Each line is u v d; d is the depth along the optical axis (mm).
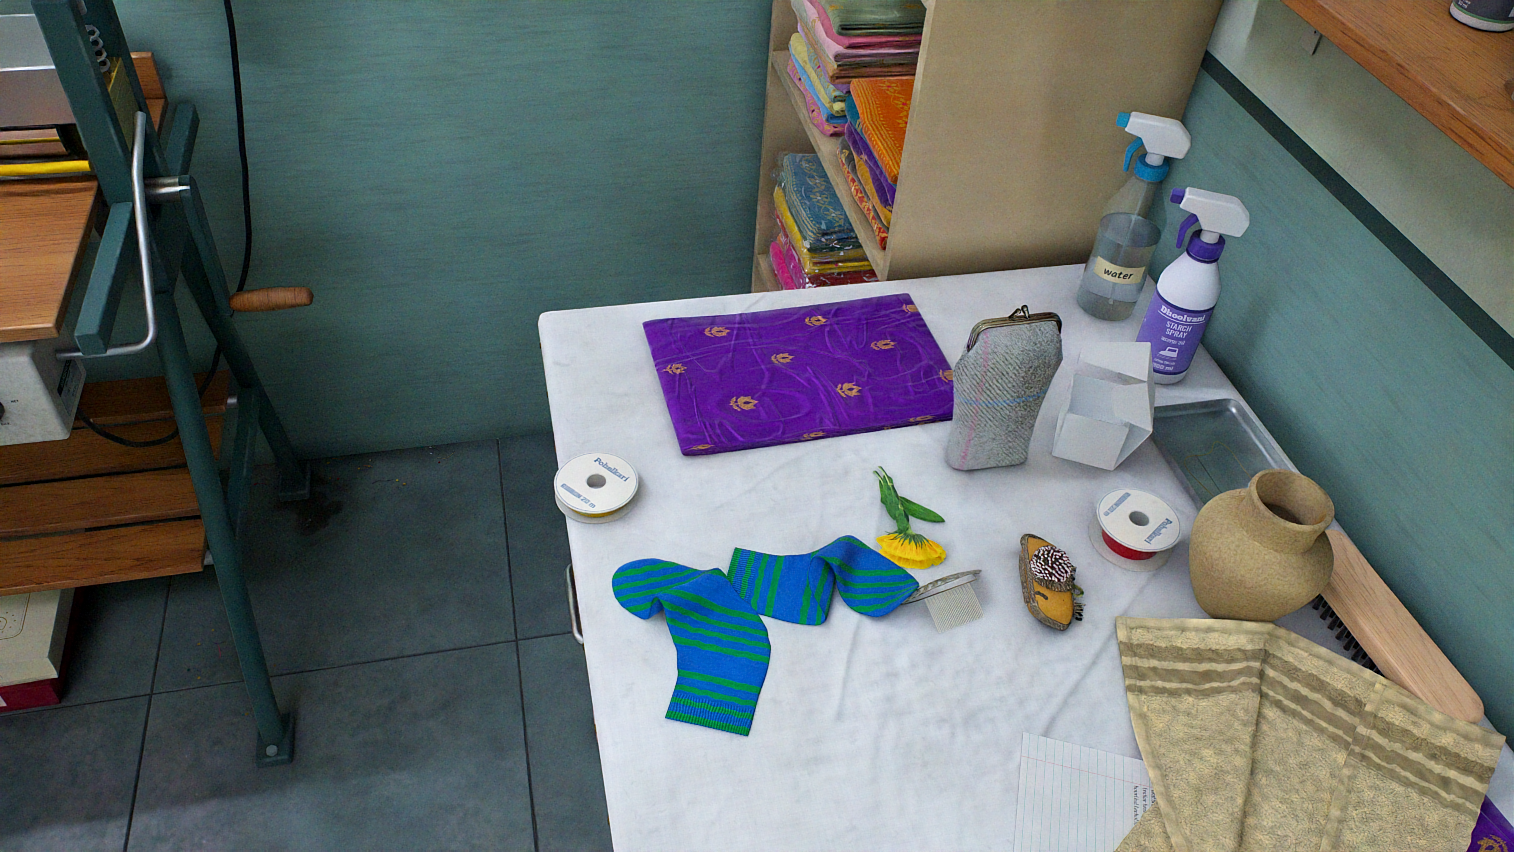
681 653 939
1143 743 898
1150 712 925
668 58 1780
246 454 1723
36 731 1740
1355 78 1031
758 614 975
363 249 1891
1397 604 974
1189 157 1286
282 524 2058
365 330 2002
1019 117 1242
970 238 1344
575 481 1049
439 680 1849
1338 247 1074
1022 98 1226
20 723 1748
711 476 1086
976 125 1237
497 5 1664
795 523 1051
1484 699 965
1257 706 922
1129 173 1330
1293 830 859
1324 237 1091
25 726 1745
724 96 1847
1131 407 1071
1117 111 1266
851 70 1529
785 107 1837
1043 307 1309
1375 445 1056
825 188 1781
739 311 1268
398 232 1883
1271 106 1144
